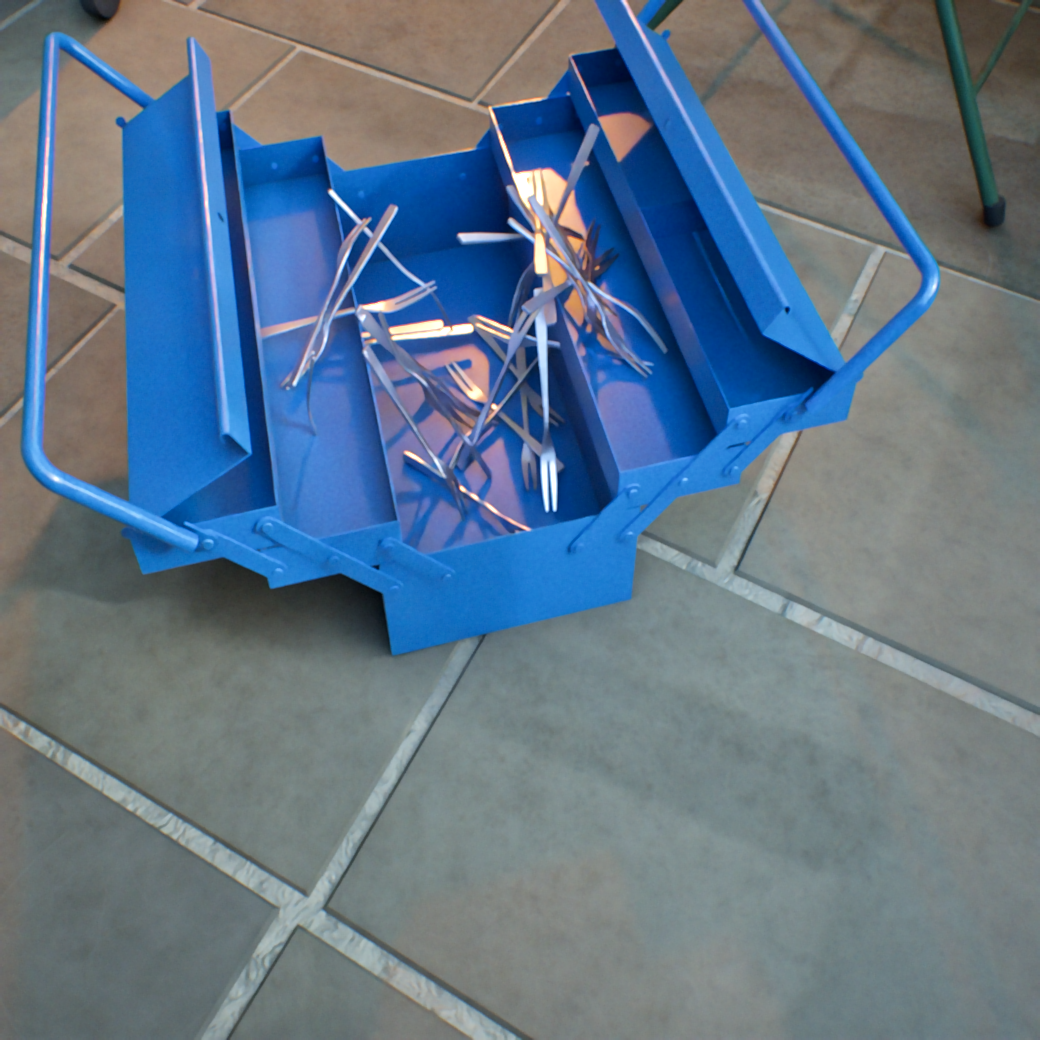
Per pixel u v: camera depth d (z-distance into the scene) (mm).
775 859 782
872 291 1129
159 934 757
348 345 936
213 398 750
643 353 926
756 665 873
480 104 1333
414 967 744
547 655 881
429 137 1290
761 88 1341
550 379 1056
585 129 1043
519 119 1089
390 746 838
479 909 764
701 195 826
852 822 797
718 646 884
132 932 758
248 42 1416
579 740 837
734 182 919
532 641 888
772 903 764
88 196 1234
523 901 767
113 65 1388
